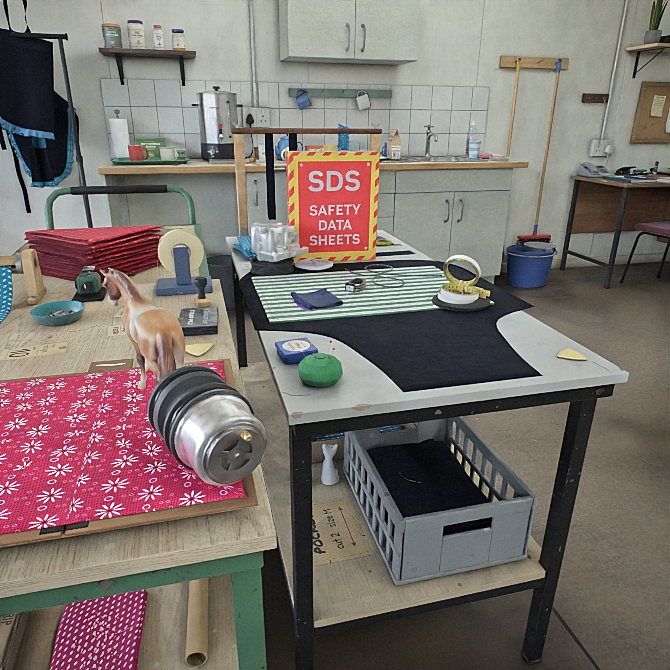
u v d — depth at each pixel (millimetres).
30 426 639
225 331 982
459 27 3621
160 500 518
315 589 1092
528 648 1237
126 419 656
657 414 2302
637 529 1657
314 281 1407
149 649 989
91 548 489
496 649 1280
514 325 1134
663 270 4483
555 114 4017
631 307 3601
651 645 1293
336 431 835
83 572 471
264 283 1386
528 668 1237
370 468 1190
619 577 1483
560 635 1316
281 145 3375
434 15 3554
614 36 3912
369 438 1420
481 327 1120
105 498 520
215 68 3348
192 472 559
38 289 1127
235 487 537
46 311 1046
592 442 2099
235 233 3748
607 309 3559
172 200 3567
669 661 1255
